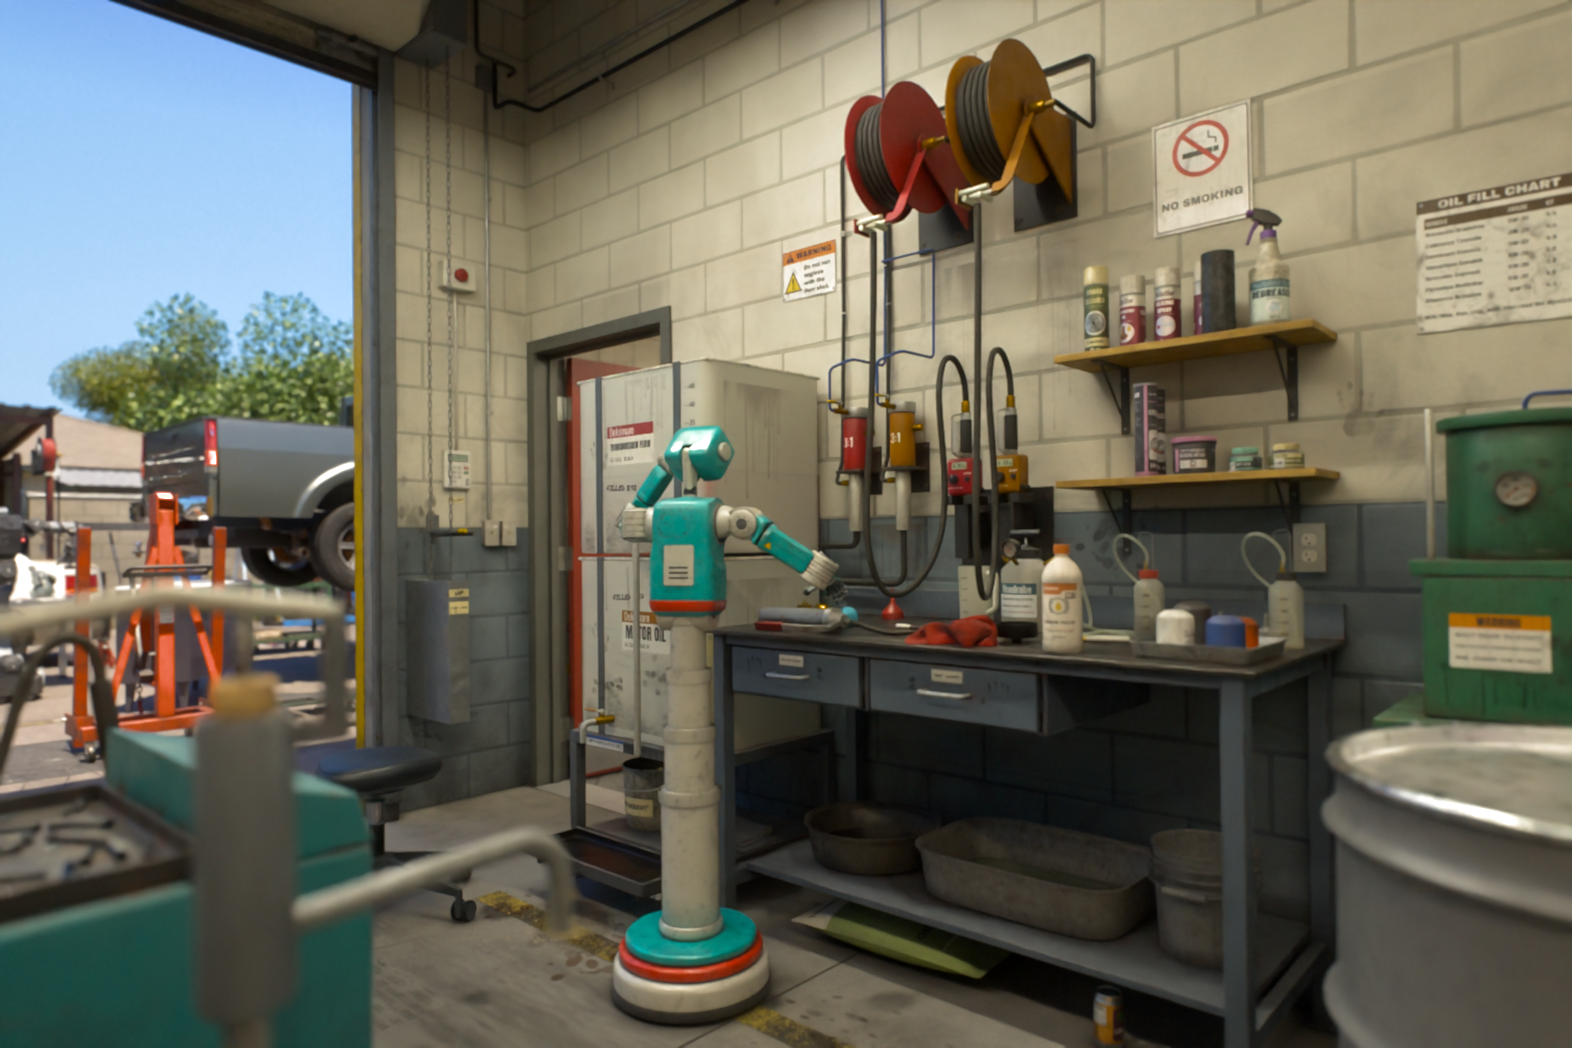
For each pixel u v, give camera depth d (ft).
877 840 8.634
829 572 7.970
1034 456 9.260
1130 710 8.624
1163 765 8.428
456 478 14.142
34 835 3.812
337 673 2.457
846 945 8.960
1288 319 7.393
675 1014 7.466
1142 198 8.548
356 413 13.563
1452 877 3.271
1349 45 7.464
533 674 14.929
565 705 15.272
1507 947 3.151
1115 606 8.633
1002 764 9.489
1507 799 3.642
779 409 10.327
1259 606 7.822
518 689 14.949
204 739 2.211
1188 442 7.756
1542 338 6.668
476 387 14.494
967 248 9.757
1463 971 3.273
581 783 10.964
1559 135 6.605
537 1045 7.237
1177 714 8.346
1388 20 7.283
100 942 3.077
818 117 11.088
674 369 9.874
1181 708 8.323
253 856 2.225
